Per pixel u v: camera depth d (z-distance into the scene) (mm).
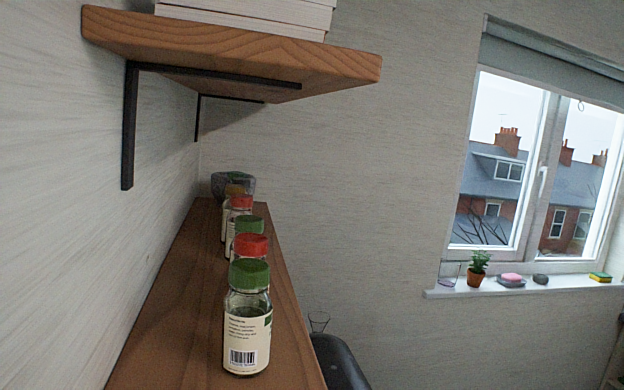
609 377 1759
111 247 280
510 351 1485
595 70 1296
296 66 230
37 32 151
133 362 300
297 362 345
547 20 1154
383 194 1126
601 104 1368
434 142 1135
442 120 1126
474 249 1443
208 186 968
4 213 139
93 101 219
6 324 145
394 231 1169
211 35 210
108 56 235
